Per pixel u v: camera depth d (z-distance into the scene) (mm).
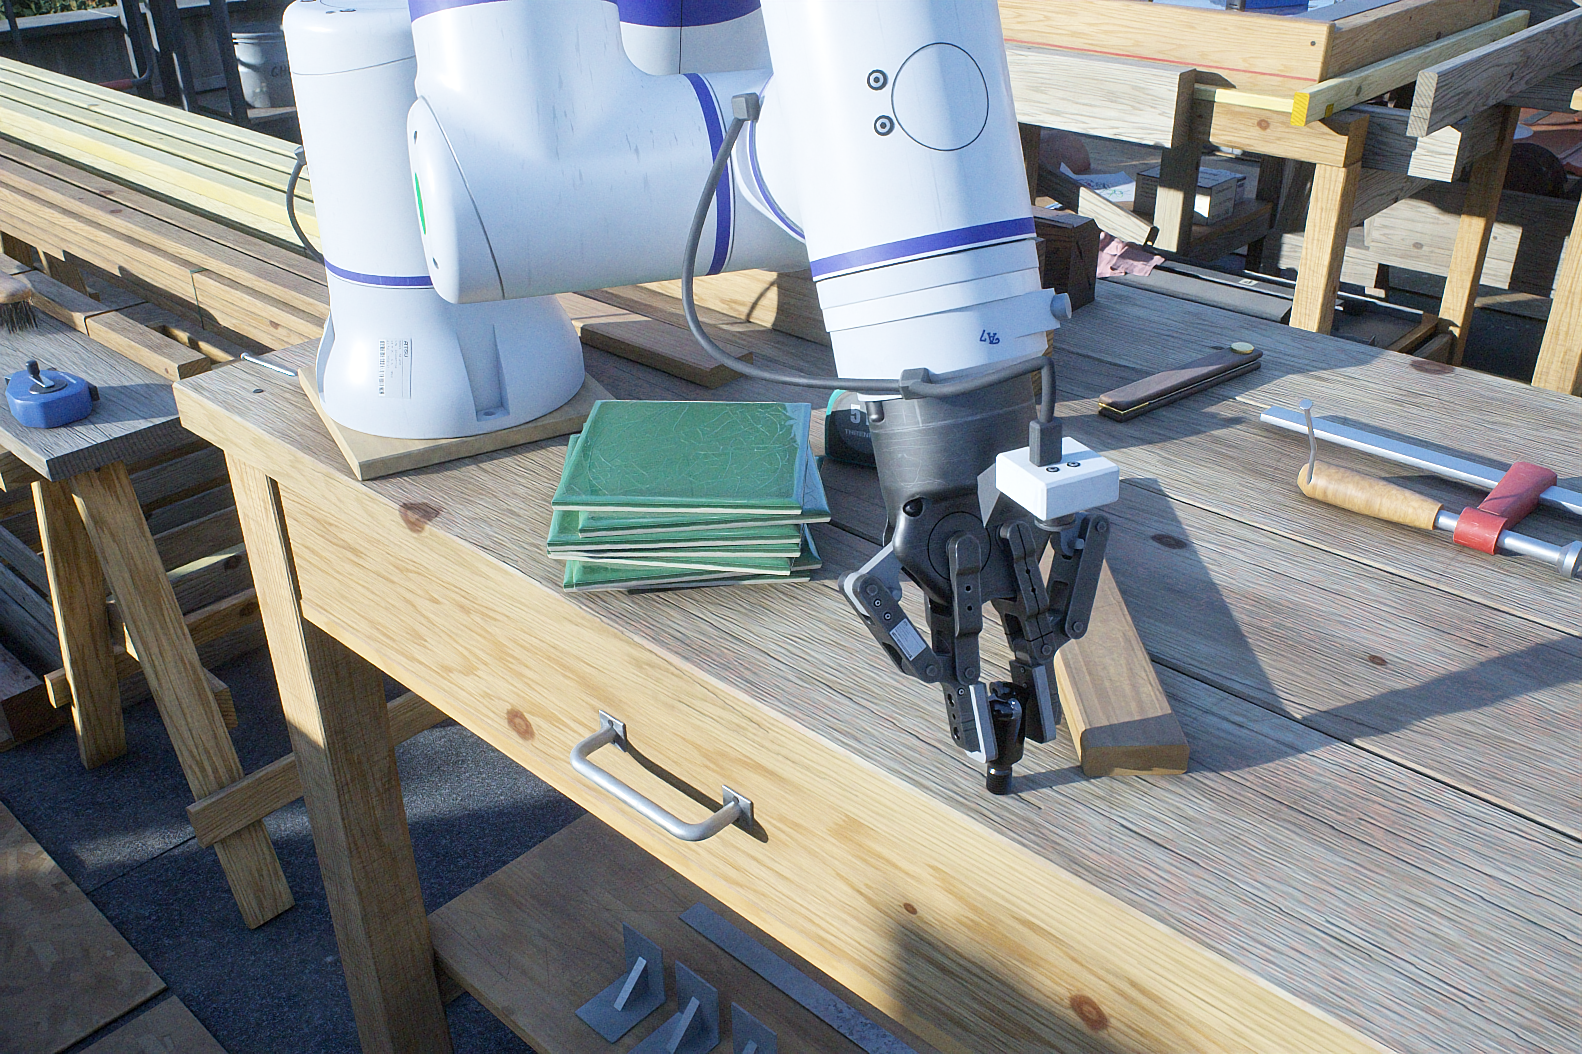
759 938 1429
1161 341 1175
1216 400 1066
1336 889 605
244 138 2260
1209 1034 614
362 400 981
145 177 2183
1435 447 989
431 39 633
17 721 2052
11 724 2046
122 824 1926
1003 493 573
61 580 1786
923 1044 1309
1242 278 2887
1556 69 2362
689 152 652
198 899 1796
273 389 1107
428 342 967
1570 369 2184
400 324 964
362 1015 1429
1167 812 651
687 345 1131
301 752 1268
